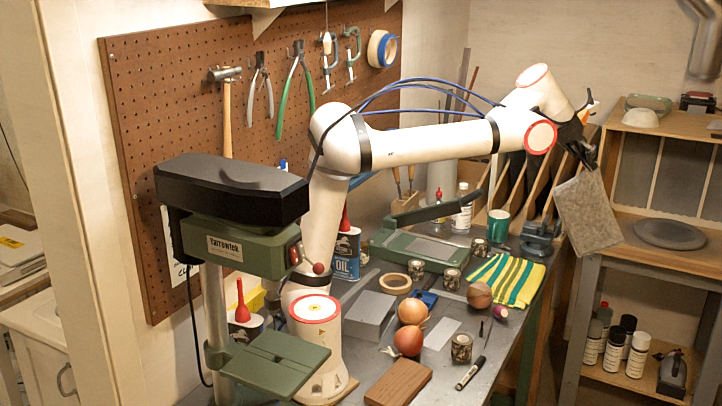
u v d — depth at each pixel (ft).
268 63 4.632
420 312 5.259
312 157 4.340
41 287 6.353
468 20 8.715
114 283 3.744
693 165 7.477
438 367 4.891
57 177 3.386
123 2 3.442
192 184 3.380
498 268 6.230
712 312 8.376
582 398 8.579
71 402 5.889
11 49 3.168
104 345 3.813
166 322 4.286
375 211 7.125
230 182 3.324
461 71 7.145
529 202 7.150
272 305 3.659
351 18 5.596
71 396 5.786
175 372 4.480
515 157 7.732
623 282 9.038
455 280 5.907
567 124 4.609
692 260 6.875
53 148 3.306
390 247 6.447
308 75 4.940
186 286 4.283
